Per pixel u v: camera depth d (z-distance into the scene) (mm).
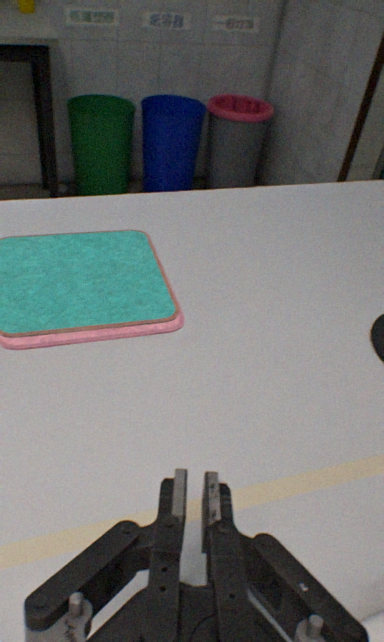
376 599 313
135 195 699
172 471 370
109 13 2148
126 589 304
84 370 438
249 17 2320
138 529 221
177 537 218
